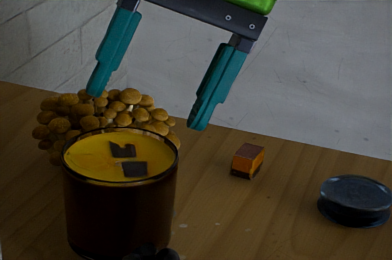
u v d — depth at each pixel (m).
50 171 0.725
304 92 1.631
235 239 0.649
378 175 0.747
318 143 1.687
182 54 1.680
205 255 0.629
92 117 0.682
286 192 0.714
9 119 0.806
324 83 1.605
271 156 0.767
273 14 1.561
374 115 1.607
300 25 1.555
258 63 1.631
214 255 0.629
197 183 0.719
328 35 1.546
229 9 0.555
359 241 0.655
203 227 0.661
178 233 0.652
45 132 0.702
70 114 0.718
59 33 1.405
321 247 0.646
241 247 0.640
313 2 1.520
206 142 0.785
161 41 1.680
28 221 0.657
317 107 1.640
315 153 0.777
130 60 1.732
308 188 0.721
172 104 1.758
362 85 1.580
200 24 1.627
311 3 1.523
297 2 1.531
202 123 0.583
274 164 0.755
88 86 0.568
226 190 0.711
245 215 0.679
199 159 0.756
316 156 0.772
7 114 0.815
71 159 0.594
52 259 0.616
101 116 0.702
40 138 0.702
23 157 0.744
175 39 1.666
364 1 1.486
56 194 0.693
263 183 0.725
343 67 1.572
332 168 0.754
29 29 1.309
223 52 0.573
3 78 1.274
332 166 0.757
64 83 1.478
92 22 1.519
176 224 0.663
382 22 1.497
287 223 0.672
